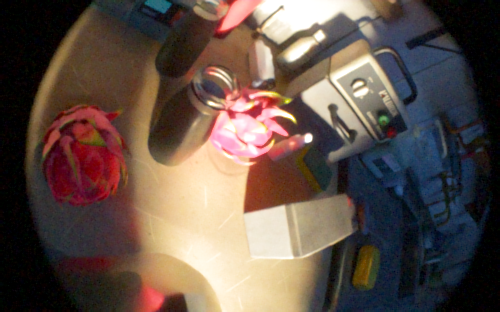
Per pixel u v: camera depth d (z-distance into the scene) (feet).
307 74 1.346
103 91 0.691
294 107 1.313
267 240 0.849
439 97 1.511
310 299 1.085
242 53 1.336
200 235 0.825
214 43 1.196
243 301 0.836
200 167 0.919
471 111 1.392
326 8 1.230
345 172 1.664
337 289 1.194
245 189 1.037
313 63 1.732
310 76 1.274
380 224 1.892
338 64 1.057
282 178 1.218
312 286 1.126
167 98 0.898
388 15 1.036
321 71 1.185
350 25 1.298
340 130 1.155
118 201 0.651
